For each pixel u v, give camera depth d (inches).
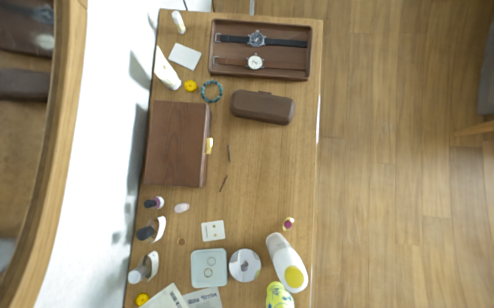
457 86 60.77
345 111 60.08
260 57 28.03
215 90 27.85
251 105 25.64
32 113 13.03
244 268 23.64
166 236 26.18
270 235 25.64
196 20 28.69
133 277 21.60
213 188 26.72
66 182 14.92
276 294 22.13
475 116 60.03
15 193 12.61
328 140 59.32
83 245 18.49
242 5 62.78
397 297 55.78
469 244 57.08
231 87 27.90
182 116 24.48
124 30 21.86
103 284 21.71
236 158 27.07
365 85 60.77
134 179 25.80
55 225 14.44
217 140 27.26
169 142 24.20
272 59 28.01
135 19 23.69
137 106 25.24
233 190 26.70
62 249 16.53
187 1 40.37
